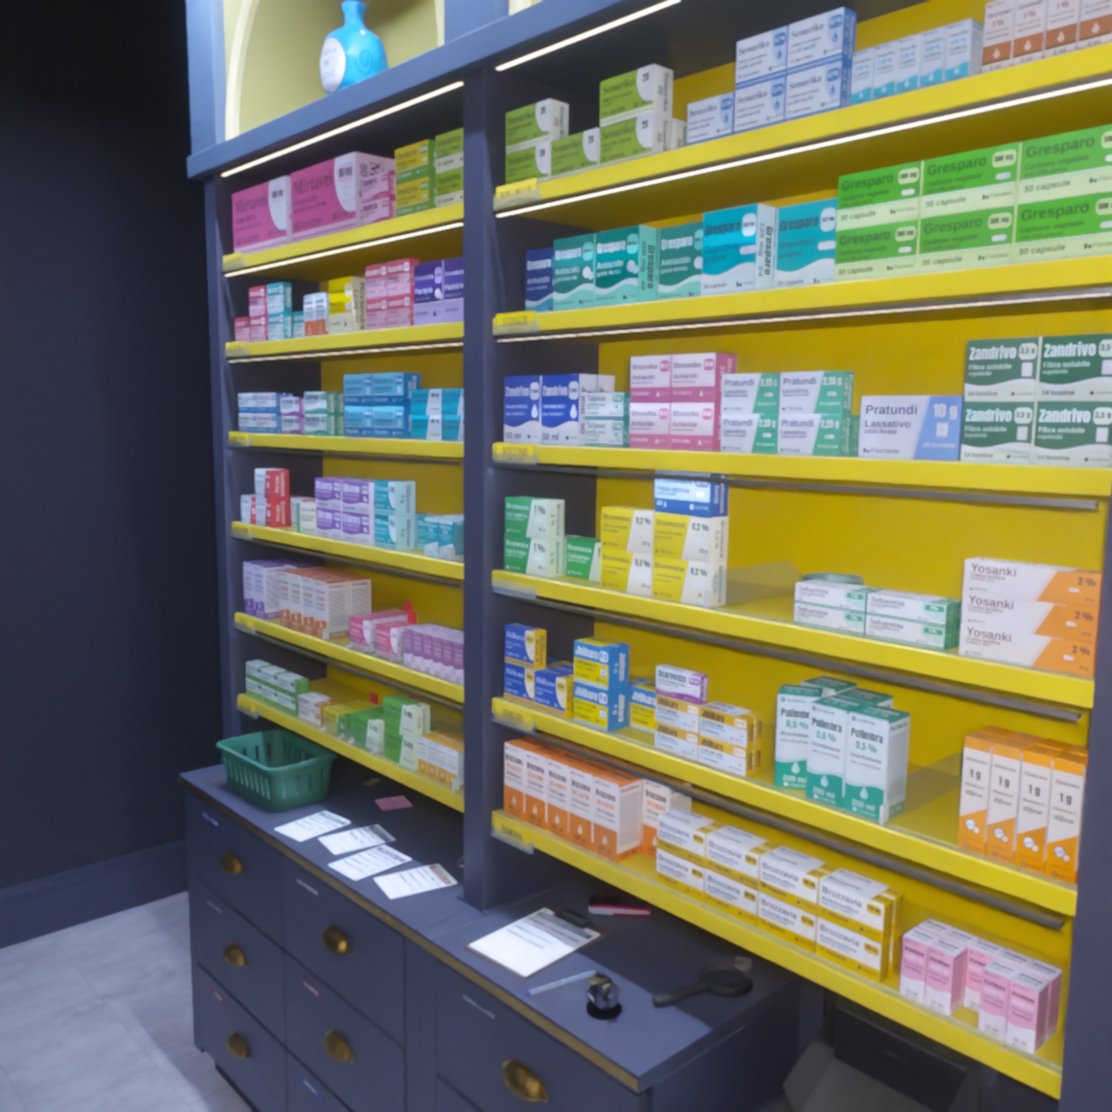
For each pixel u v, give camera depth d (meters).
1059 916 1.461
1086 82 1.079
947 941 1.345
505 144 1.836
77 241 3.489
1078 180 1.123
